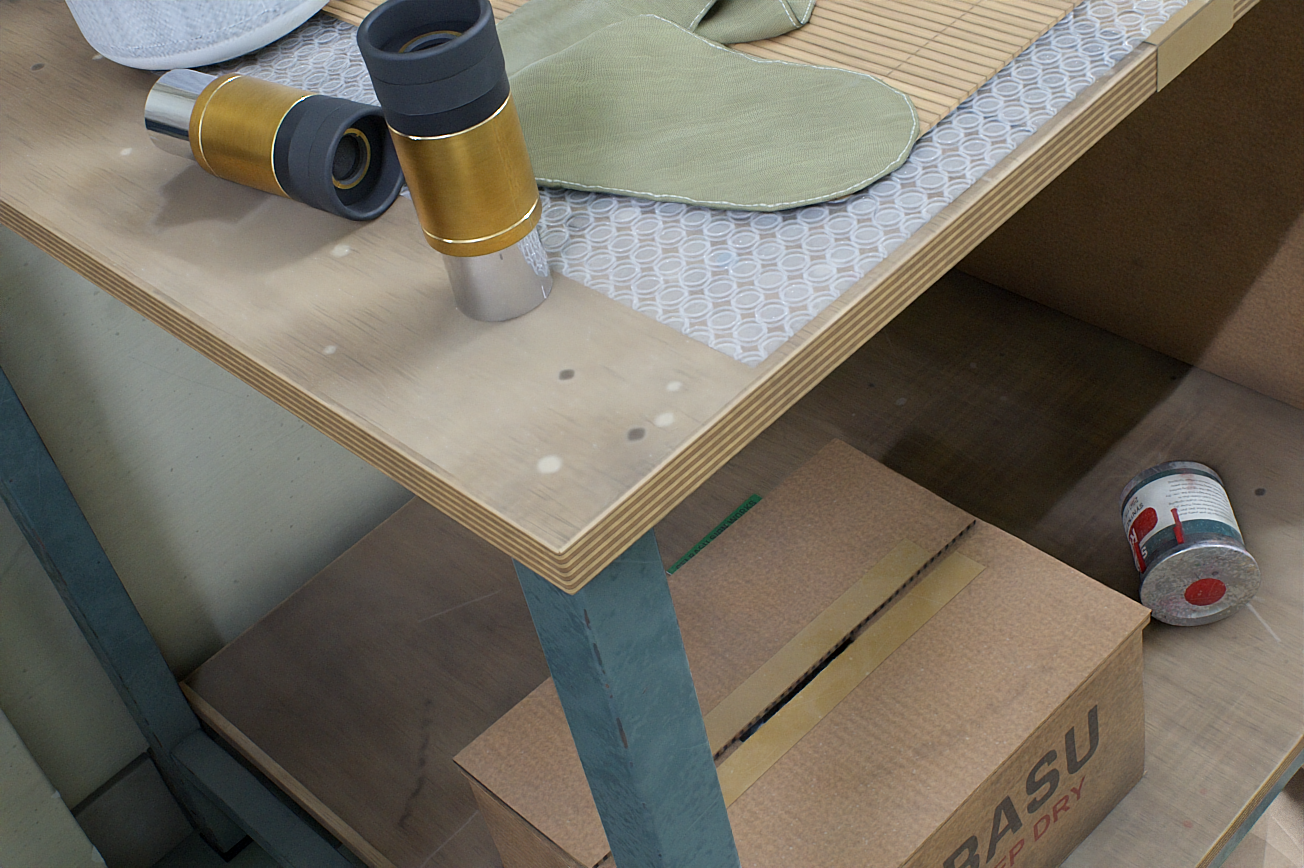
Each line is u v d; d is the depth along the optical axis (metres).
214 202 0.646
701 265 0.565
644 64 0.628
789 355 0.525
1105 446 1.366
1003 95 0.603
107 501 1.282
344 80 0.694
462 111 0.508
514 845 1.068
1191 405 1.381
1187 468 1.231
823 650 1.063
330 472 1.427
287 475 1.395
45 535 1.185
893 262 0.548
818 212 0.574
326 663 1.348
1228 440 1.347
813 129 0.596
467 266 0.548
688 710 0.615
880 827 0.966
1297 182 1.229
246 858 1.428
